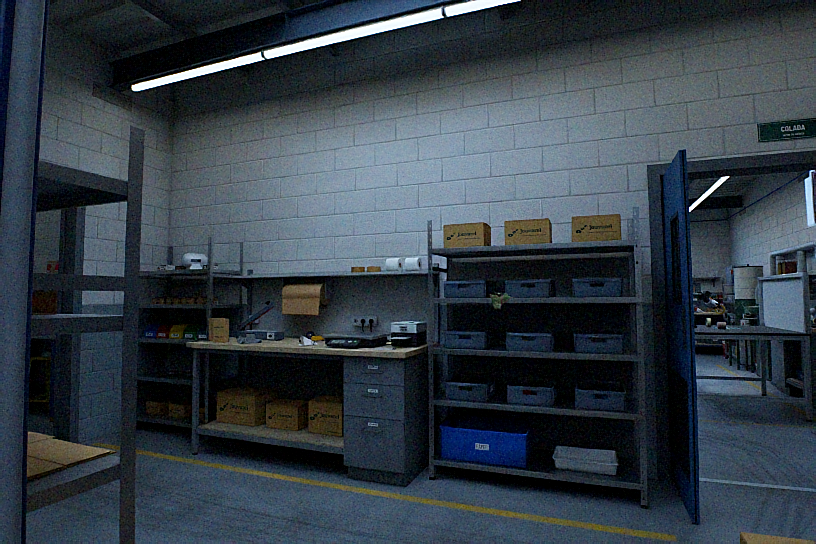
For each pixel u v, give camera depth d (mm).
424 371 3484
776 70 3058
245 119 4693
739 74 3138
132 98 4621
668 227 3110
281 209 4466
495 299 3143
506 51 3748
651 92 3338
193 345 3761
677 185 2747
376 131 4139
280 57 4582
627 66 3407
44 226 5802
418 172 3969
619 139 3401
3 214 363
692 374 2576
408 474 3161
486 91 3791
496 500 2901
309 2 3748
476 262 3741
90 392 4148
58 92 3951
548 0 3646
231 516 2690
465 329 3650
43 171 824
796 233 6938
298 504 2856
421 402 3406
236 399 3856
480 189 3763
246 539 2430
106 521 2605
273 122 4562
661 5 3343
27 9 375
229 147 4749
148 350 4722
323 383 4190
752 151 3087
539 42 3655
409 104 4036
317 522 2623
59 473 885
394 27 3348
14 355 360
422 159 3963
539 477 2982
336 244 4222
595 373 3371
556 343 3391
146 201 4750
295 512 2747
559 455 3286
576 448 3257
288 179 4456
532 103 3649
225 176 4746
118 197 1028
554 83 3595
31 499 787
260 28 3795
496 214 3704
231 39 3903
